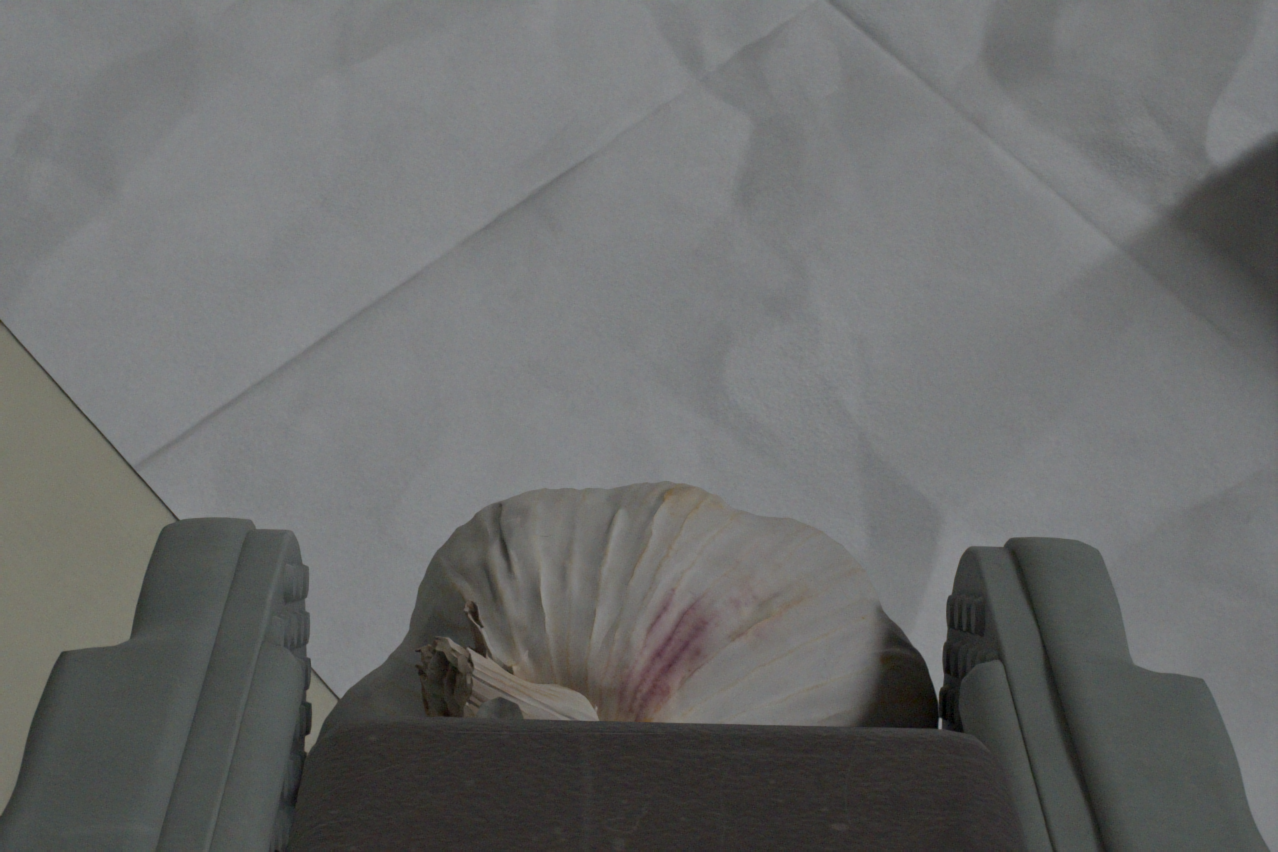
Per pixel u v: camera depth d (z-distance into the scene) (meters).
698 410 0.306
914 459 0.302
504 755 0.118
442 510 0.299
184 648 0.190
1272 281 0.316
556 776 0.117
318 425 0.305
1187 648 0.290
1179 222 0.320
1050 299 0.314
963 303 0.314
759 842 0.112
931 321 0.312
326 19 0.336
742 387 0.308
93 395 0.307
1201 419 0.305
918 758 0.119
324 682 0.288
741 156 0.325
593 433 0.304
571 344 0.311
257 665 0.190
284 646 0.203
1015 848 0.114
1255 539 0.297
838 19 0.337
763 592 0.209
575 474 0.301
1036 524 0.298
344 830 0.113
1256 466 0.302
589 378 0.308
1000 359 0.310
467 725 0.121
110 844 0.167
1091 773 0.178
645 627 0.203
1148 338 0.311
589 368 0.309
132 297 0.314
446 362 0.309
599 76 0.332
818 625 0.208
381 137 0.327
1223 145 0.326
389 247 0.318
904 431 0.304
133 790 0.173
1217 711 0.186
